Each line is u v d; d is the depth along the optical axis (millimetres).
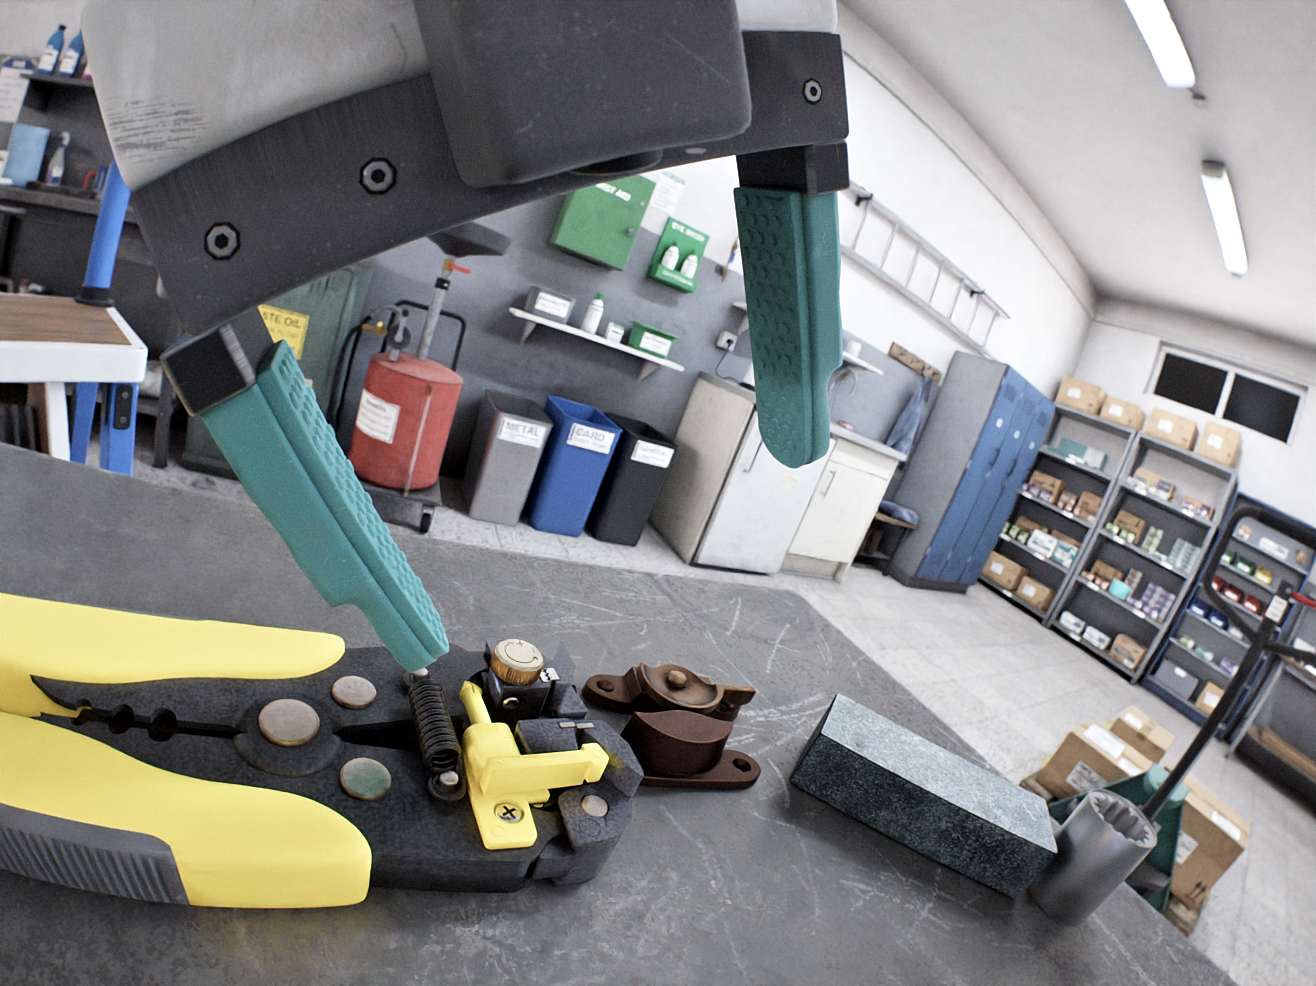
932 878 144
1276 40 908
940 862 151
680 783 158
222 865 63
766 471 2662
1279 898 1011
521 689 138
